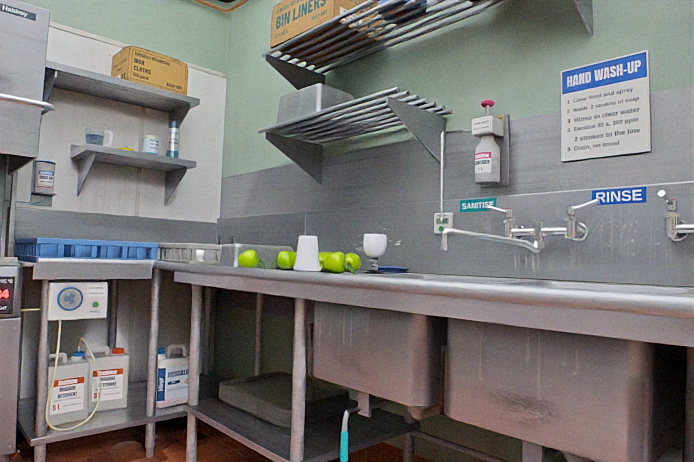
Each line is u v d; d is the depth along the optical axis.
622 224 1.377
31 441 1.801
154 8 2.860
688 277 1.250
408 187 2.008
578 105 1.513
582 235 1.446
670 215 1.225
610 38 1.460
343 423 1.225
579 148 1.504
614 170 1.433
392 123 2.042
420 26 1.898
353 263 1.810
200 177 3.052
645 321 0.732
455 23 1.884
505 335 0.970
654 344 0.818
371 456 2.065
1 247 2.310
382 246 1.781
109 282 2.659
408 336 1.149
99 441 2.282
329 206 2.361
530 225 1.580
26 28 1.790
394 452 1.975
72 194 2.537
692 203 1.254
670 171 1.325
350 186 2.262
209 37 3.111
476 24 1.814
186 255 2.091
